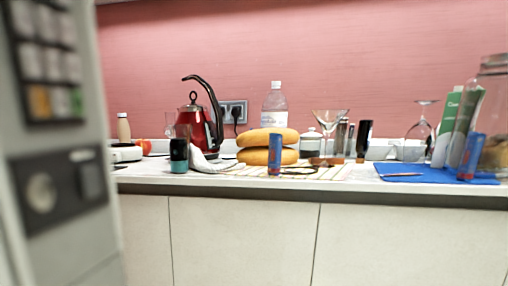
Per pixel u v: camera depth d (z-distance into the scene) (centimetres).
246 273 117.4
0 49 25.9
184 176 109.9
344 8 128.5
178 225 117.3
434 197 97.1
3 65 26.3
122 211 121.2
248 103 150.5
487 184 88.2
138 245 125.0
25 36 27.6
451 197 96.0
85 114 35.8
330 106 142.4
